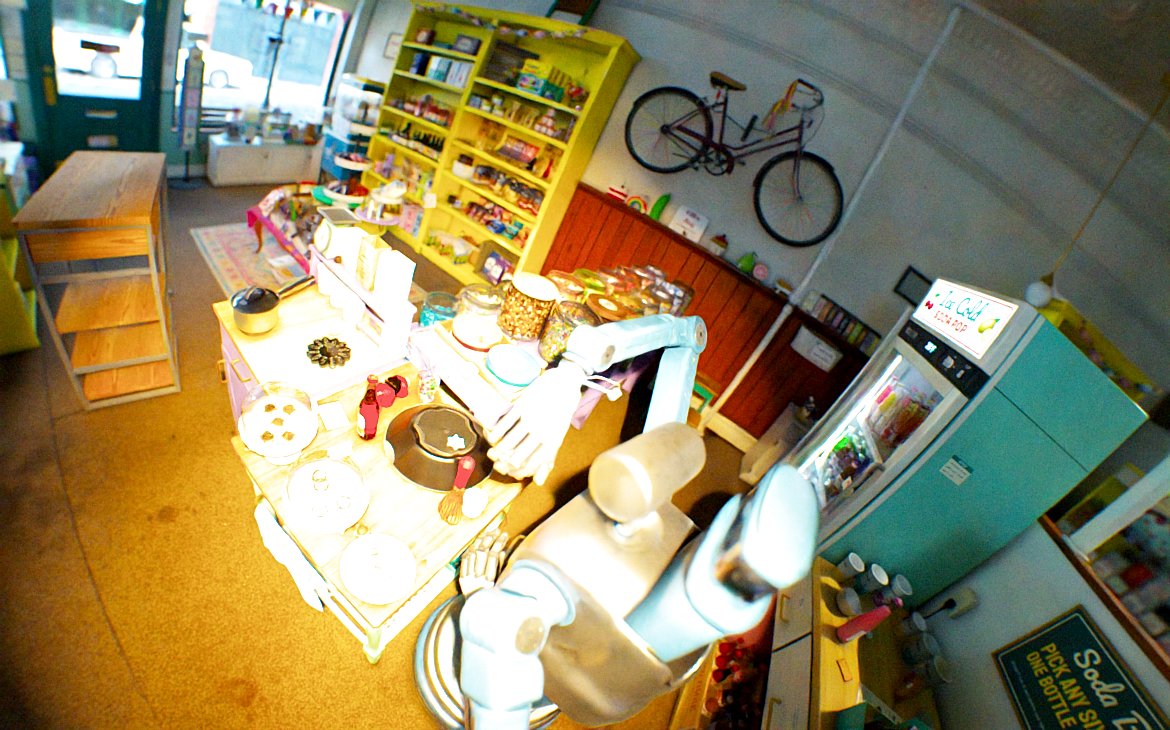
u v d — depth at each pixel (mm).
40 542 618
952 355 937
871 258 2357
